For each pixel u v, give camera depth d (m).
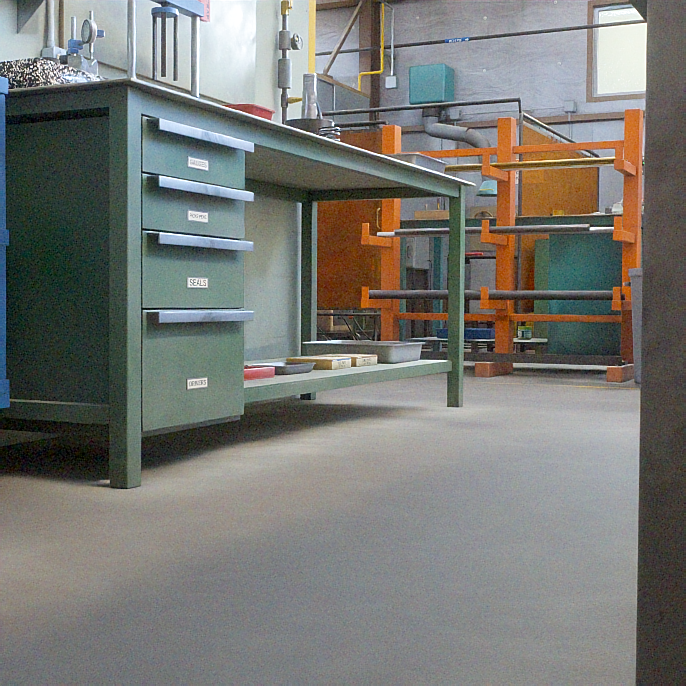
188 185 2.474
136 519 2.017
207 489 2.344
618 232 5.641
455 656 1.248
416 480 2.483
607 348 6.210
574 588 1.550
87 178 2.420
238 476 2.521
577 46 10.963
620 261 6.164
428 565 1.680
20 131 2.497
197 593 1.509
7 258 2.524
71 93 2.373
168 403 2.481
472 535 1.899
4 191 2.340
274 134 2.893
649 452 0.658
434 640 1.307
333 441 3.167
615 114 10.767
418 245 11.361
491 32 11.340
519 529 1.952
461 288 4.217
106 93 2.334
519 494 2.310
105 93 2.335
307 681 1.162
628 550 1.792
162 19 3.219
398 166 3.653
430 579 1.595
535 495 2.300
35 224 2.486
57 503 2.170
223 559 1.709
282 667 1.206
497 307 6.092
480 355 6.041
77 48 2.859
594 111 10.916
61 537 1.859
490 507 2.161
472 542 1.843
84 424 2.443
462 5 11.463
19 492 2.290
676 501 0.652
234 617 1.396
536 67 11.150
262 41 4.239
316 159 3.115
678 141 0.645
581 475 2.573
